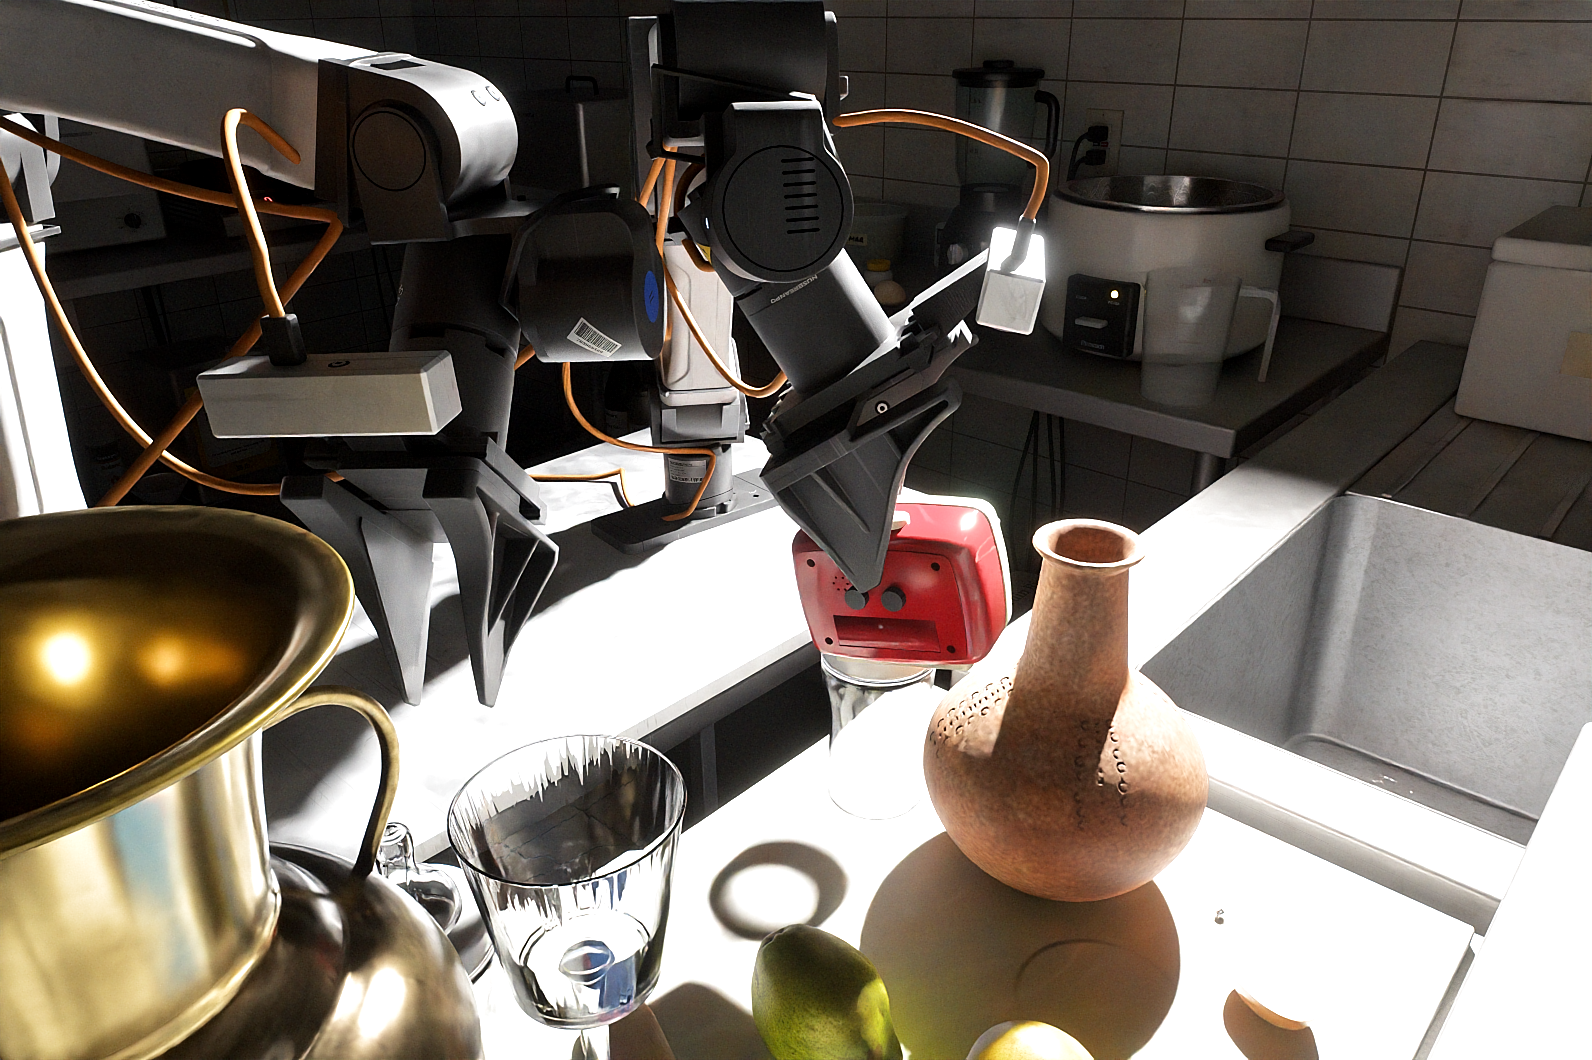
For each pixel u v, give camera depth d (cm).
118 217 237.4
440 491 44.7
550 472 115.0
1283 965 57.8
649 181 65.0
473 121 48.5
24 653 31.2
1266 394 147.0
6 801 31.6
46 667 31.5
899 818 71.7
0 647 30.9
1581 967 42.1
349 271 330.3
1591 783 51.9
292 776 70.1
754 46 49.3
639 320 50.1
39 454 59.6
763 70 49.8
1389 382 151.1
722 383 92.7
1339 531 118.8
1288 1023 55.0
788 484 52.9
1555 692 110.7
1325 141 172.0
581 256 49.7
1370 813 71.7
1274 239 148.4
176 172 287.0
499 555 51.4
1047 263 163.5
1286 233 151.8
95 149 230.9
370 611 49.8
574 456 119.0
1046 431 222.5
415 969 32.8
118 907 24.4
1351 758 125.1
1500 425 136.8
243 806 27.5
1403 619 118.6
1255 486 119.5
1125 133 192.8
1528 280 129.2
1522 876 46.5
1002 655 89.4
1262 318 155.4
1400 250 169.8
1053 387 150.7
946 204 221.6
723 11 49.1
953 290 52.0
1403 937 62.2
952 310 52.4
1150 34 184.7
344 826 65.8
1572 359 128.7
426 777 69.9
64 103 49.5
